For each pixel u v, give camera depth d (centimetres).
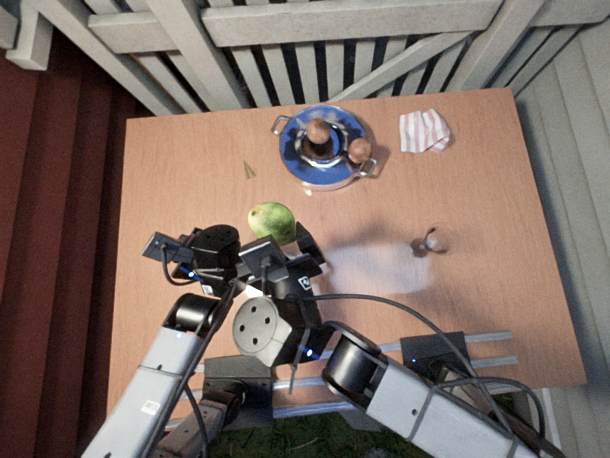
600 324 86.5
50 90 68.7
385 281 73.3
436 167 80.1
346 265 74.1
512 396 135.2
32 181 62.9
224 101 91.6
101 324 77.7
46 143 66.6
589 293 89.3
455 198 78.2
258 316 24.3
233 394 55.2
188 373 31.1
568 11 72.2
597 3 70.6
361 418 132.1
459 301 72.3
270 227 37.4
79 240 73.1
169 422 64.3
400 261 74.4
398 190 78.6
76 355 69.5
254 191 78.3
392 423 25.1
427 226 76.4
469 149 81.3
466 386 44.9
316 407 65.1
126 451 26.4
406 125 82.1
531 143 109.6
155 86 90.0
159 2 58.8
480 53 81.1
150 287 72.6
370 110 83.9
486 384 67.4
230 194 78.1
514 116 83.7
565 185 95.3
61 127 70.5
